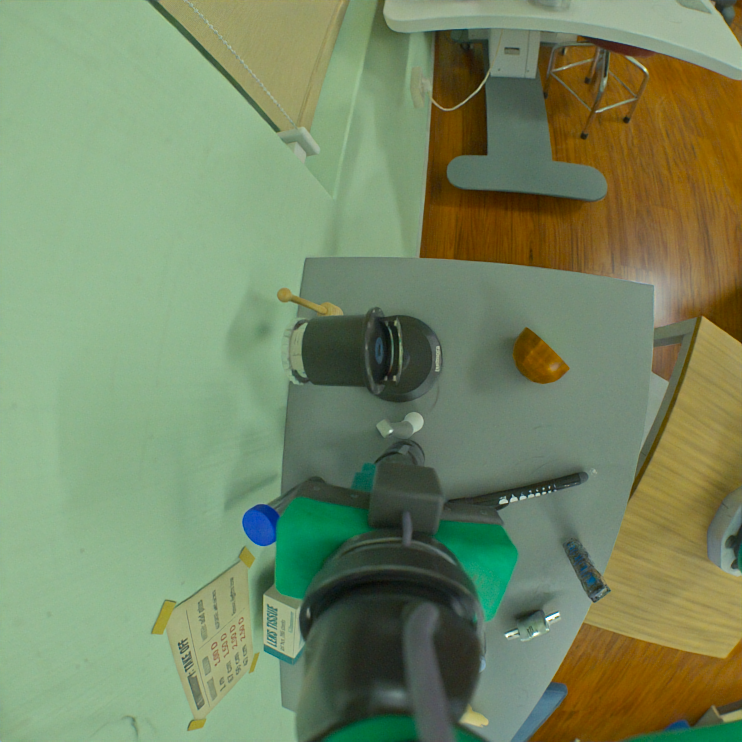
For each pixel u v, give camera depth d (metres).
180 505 0.213
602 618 0.377
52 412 0.117
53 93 0.074
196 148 0.180
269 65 0.294
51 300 0.111
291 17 0.292
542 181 0.888
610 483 0.255
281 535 0.122
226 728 0.228
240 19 0.220
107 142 0.117
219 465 0.259
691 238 0.795
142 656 0.152
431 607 0.067
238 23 0.220
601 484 0.258
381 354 0.211
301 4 0.298
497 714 0.267
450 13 0.281
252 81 0.279
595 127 0.901
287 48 0.312
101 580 0.136
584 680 0.836
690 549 0.335
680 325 0.410
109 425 0.154
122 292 0.155
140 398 0.177
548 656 0.258
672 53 0.198
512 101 0.908
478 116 1.051
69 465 0.126
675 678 0.667
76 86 0.084
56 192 0.099
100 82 0.095
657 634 0.333
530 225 1.001
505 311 0.293
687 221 0.797
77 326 0.129
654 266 0.856
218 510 0.258
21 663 0.063
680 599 0.328
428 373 0.302
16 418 0.097
